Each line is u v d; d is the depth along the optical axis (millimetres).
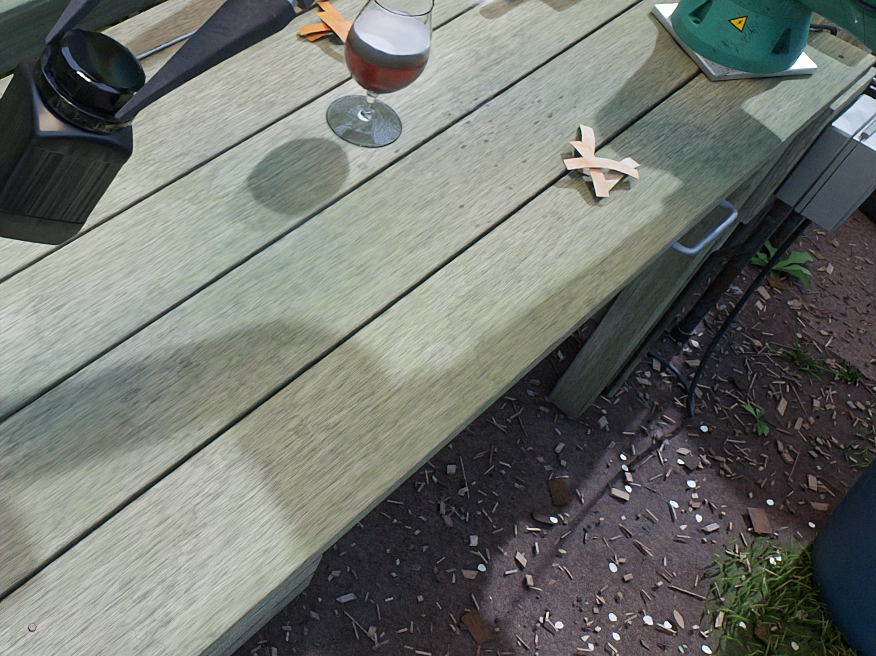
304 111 1152
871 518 1481
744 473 1773
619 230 1035
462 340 933
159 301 957
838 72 1225
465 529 1688
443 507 1706
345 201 1054
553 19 1287
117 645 736
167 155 1097
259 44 1237
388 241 1017
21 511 807
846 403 1876
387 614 1586
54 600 758
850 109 1386
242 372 903
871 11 1000
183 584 768
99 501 814
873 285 2072
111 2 1320
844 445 1816
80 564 777
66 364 905
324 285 975
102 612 752
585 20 1287
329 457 846
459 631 1567
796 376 1917
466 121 1147
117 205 1043
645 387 1893
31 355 911
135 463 838
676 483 1755
